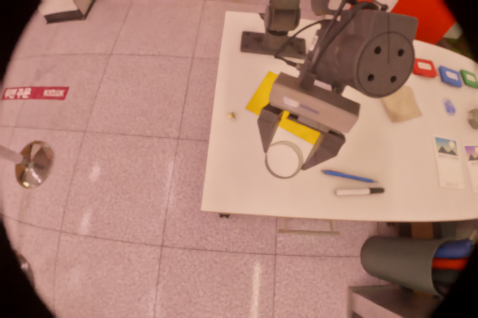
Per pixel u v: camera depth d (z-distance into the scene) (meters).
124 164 1.242
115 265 1.075
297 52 0.603
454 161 0.538
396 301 0.870
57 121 1.301
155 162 1.256
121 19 1.584
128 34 1.538
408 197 0.502
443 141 0.555
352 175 0.503
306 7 1.715
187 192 1.214
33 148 1.199
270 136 0.310
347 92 0.584
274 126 0.289
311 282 1.102
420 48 0.662
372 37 0.159
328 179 0.506
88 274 1.049
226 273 1.098
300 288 1.091
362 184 0.507
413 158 0.535
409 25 0.154
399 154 0.536
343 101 0.209
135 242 1.118
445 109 0.591
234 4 1.678
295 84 0.216
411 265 0.777
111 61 1.457
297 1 0.443
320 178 0.506
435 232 0.942
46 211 1.129
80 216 1.137
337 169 0.515
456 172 0.528
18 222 1.091
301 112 0.223
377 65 0.171
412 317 0.660
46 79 1.393
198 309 1.036
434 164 0.533
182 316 1.021
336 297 1.082
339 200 0.492
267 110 0.285
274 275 1.106
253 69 0.589
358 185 0.505
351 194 0.487
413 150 0.542
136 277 1.064
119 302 1.019
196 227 1.160
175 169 1.250
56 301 0.981
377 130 0.553
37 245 1.066
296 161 0.516
